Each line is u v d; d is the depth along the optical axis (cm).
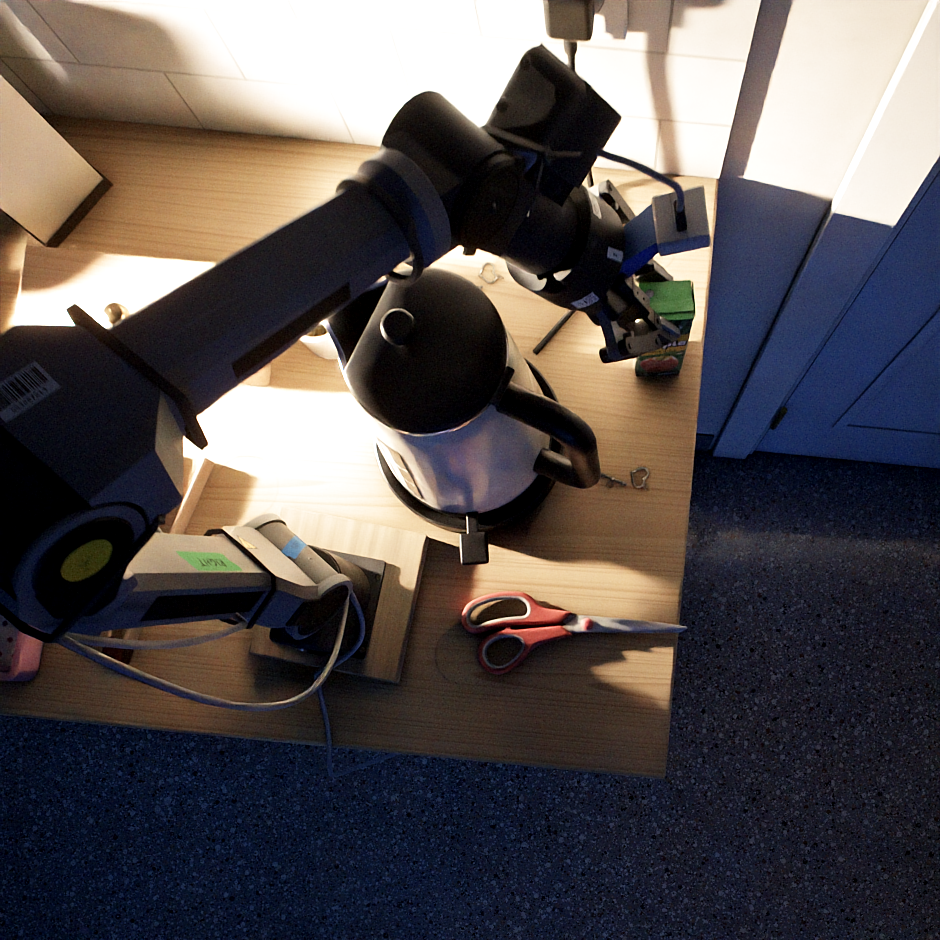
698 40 62.3
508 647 76.1
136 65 70.9
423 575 76.5
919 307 102.5
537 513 76.9
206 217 78.5
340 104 73.4
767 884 164.6
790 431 154.6
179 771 165.4
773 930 164.0
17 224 78.3
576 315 78.0
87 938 163.3
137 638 75.7
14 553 31.6
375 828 164.9
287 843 164.6
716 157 75.7
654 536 76.8
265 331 36.3
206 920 163.6
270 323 36.4
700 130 72.3
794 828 165.3
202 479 76.0
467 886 164.3
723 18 60.0
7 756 165.4
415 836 164.8
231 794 165.1
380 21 63.4
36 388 32.5
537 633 75.0
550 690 75.9
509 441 63.1
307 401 77.4
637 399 77.6
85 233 78.3
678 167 77.7
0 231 78.3
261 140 78.9
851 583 168.3
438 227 40.7
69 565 33.4
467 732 75.7
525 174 45.4
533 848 164.8
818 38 62.0
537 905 164.1
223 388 36.7
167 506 36.3
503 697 75.9
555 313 78.1
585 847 164.8
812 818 165.4
